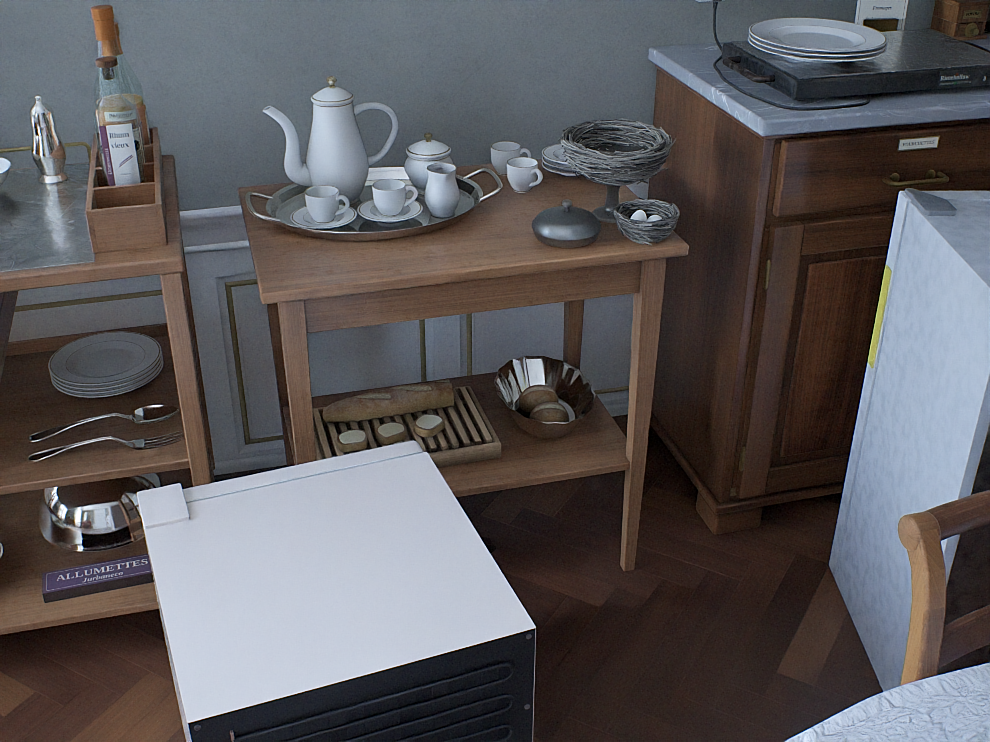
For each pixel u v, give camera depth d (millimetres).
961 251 1765
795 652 2212
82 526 2239
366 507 1795
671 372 2657
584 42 2467
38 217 1946
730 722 2058
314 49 2321
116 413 2083
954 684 1133
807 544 2501
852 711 1109
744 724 2053
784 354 2305
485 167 2361
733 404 2363
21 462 1993
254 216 2044
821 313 2283
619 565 2440
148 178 1985
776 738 2024
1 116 2220
